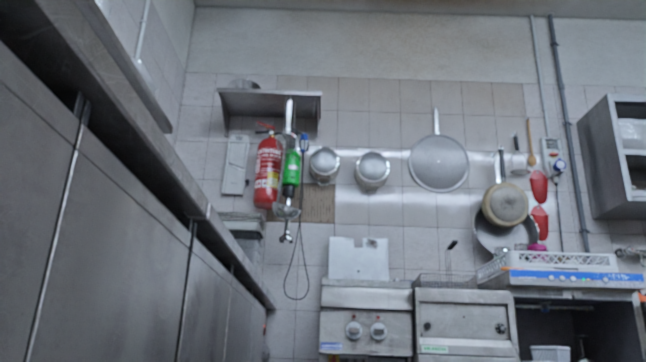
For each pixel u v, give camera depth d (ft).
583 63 10.680
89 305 1.804
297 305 8.848
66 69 1.603
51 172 1.523
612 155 8.825
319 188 9.657
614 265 7.156
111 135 2.072
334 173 9.478
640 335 6.689
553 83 10.497
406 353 6.612
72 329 1.686
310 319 8.763
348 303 6.746
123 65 5.208
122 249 2.084
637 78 10.551
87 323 1.793
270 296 7.497
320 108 9.761
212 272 3.818
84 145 1.725
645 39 10.907
